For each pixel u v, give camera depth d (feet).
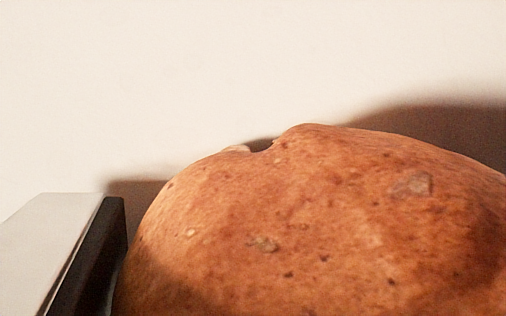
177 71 0.327
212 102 0.327
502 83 0.320
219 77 0.326
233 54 0.325
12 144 0.333
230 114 0.327
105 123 0.330
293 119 0.326
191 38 0.326
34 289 0.247
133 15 0.326
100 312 0.276
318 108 0.325
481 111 0.322
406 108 0.323
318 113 0.325
